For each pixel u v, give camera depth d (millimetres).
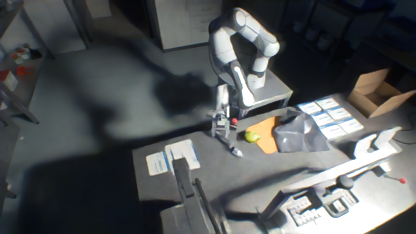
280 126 1123
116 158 1992
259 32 1196
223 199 897
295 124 1104
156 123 2297
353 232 807
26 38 2975
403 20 2093
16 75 2534
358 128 1133
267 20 3428
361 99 1227
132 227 1580
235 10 937
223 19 970
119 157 2000
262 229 816
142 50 3356
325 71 2857
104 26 3967
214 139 1116
